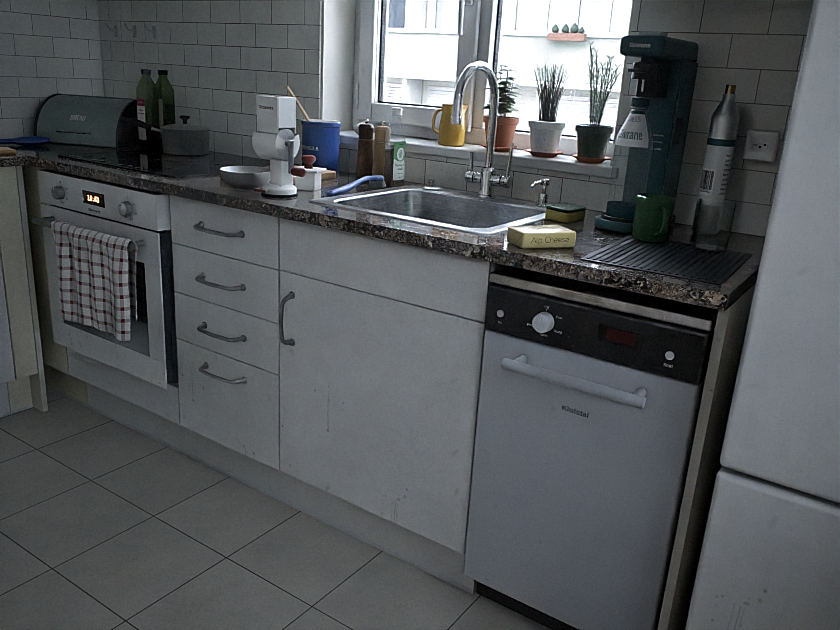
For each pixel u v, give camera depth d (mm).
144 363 2268
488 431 1629
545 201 1984
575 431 1505
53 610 1726
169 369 2244
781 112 1686
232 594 1812
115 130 2688
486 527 1692
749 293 1422
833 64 1042
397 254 1676
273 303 1944
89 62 2995
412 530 1843
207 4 2628
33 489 2196
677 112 1708
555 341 1481
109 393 2620
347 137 2392
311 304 1866
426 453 1760
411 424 1767
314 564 1939
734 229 1800
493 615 1794
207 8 2632
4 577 1824
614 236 1667
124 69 2967
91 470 2314
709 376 1338
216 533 2042
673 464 1402
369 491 1898
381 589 1861
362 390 1832
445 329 1647
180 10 2712
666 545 1448
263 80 2558
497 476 1642
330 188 2095
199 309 2124
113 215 2187
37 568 1863
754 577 1273
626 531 1491
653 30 1802
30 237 2562
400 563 1963
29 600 1753
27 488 2199
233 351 2080
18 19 2736
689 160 1823
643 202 1579
